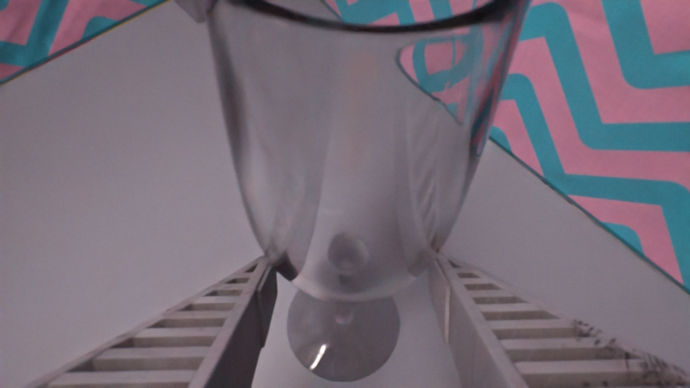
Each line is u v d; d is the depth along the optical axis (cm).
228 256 27.4
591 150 26.4
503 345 9.8
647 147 23.7
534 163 30.3
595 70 23.4
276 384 24.1
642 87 22.1
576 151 27.2
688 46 19.6
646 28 20.4
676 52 20.1
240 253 27.5
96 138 31.0
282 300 26.2
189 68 34.3
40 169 29.7
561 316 11.0
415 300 26.5
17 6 30.5
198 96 33.0
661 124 22.5
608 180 26.7
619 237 28.6
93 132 31.2
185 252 27.4
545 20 23.8
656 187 24.7
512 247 28.3
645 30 20.5
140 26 36.1
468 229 28.7
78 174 29.7
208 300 12.4
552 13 23.3
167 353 9.8
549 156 29.0
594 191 27.9
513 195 30.0
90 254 27.1
